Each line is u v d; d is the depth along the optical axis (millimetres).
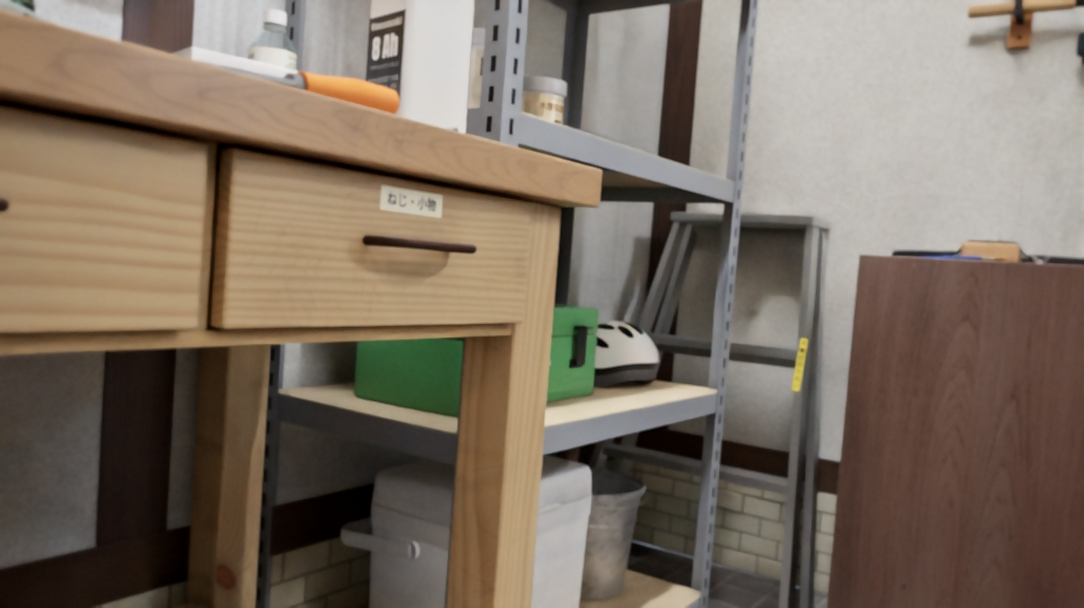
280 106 572
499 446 894
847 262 2038
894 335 1577
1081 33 1715
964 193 1892
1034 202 1814
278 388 1300
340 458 1470
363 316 689
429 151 695
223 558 1187
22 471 1043
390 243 665
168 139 538
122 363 1130
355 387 1311
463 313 792
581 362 1459
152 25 1123
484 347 907
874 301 1598
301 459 1400
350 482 1495
